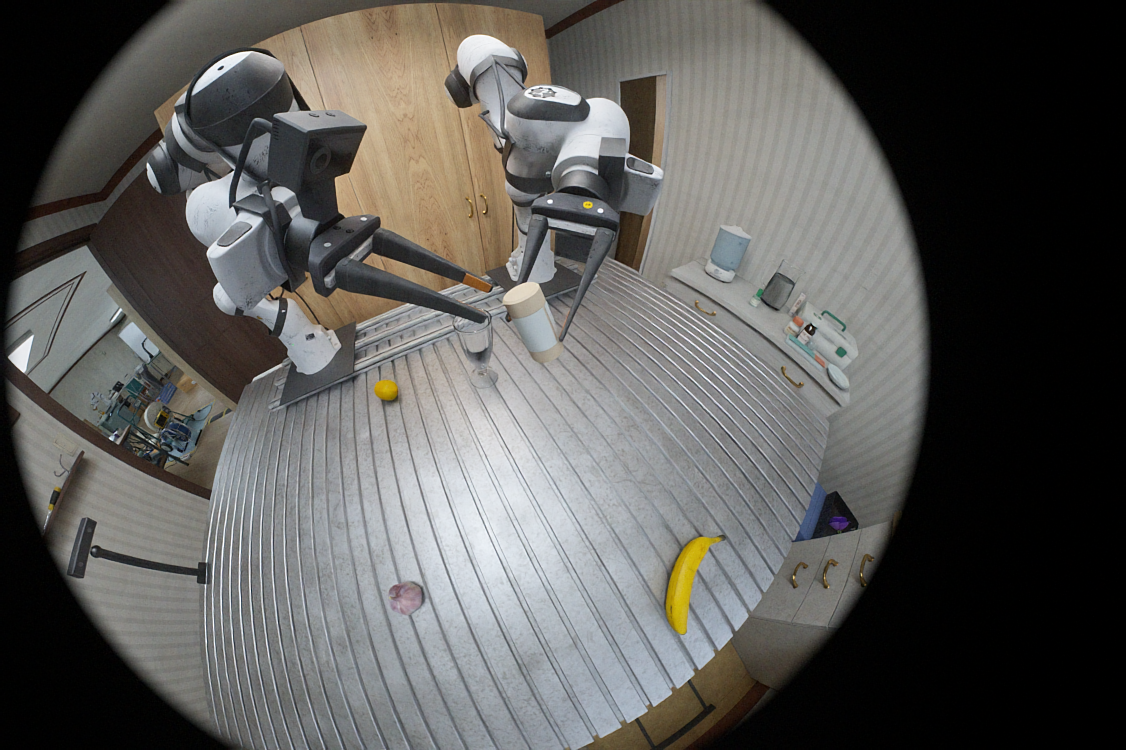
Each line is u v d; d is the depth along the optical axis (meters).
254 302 0.140
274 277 0.156
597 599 0.184
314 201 0.123
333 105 0.469
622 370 0.462
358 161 0.664
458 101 0.346
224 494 0.366
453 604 0.219
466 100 0.342
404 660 0.150
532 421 0.428
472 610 0.209
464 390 0.514
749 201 0.425
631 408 0.393
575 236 0.258
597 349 0.522
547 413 0.433
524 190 0.307
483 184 0.914
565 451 0.370
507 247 1.200
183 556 0.379
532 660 0.138
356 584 0.248
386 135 0.631
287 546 0.287
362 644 0.165
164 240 0.526
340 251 0.149
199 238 0.123
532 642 0.159
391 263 1.026
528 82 0.591
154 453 1.211
